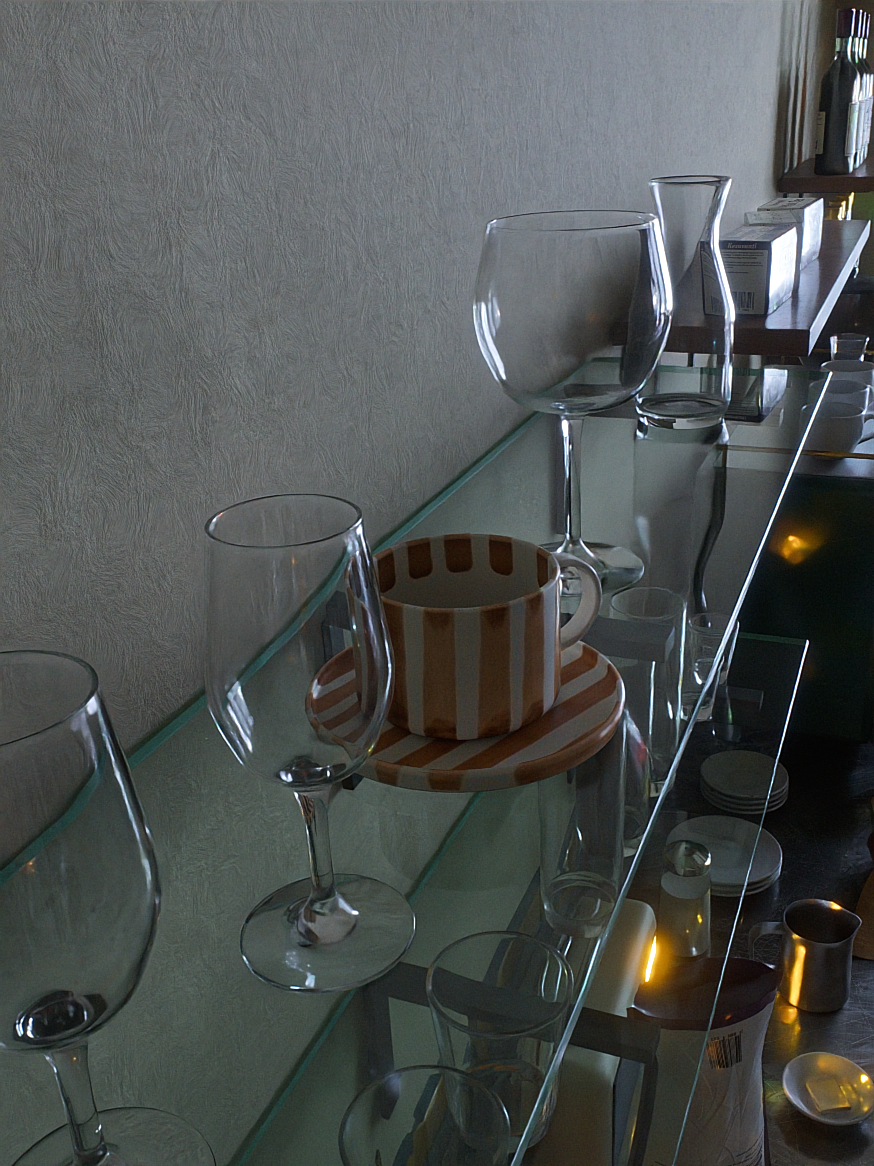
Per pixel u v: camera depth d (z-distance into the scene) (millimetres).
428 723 491
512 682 486
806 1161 1091
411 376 763
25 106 419
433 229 770
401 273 731
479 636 473
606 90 1117
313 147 613
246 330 572
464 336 843
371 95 667
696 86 1504
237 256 557
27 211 426
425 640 475
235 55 537
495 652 477
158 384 510
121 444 491
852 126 2282
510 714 491
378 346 712
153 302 501
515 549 538
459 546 547
